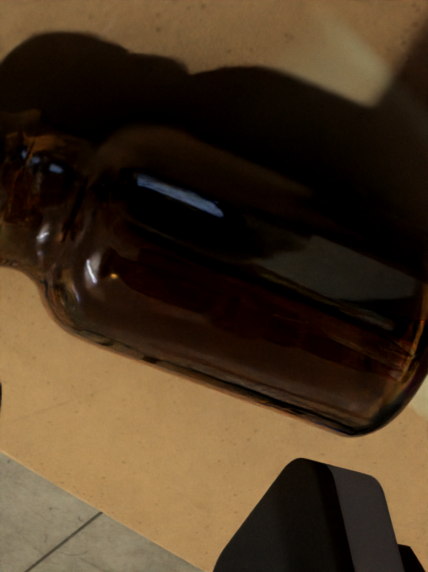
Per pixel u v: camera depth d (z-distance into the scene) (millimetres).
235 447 158
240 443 158
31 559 1438
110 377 147
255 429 155
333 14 106
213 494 166
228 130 117
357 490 81
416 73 111
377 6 105
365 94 114
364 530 79
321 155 120
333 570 75
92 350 143
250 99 114
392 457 160
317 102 115
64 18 106
